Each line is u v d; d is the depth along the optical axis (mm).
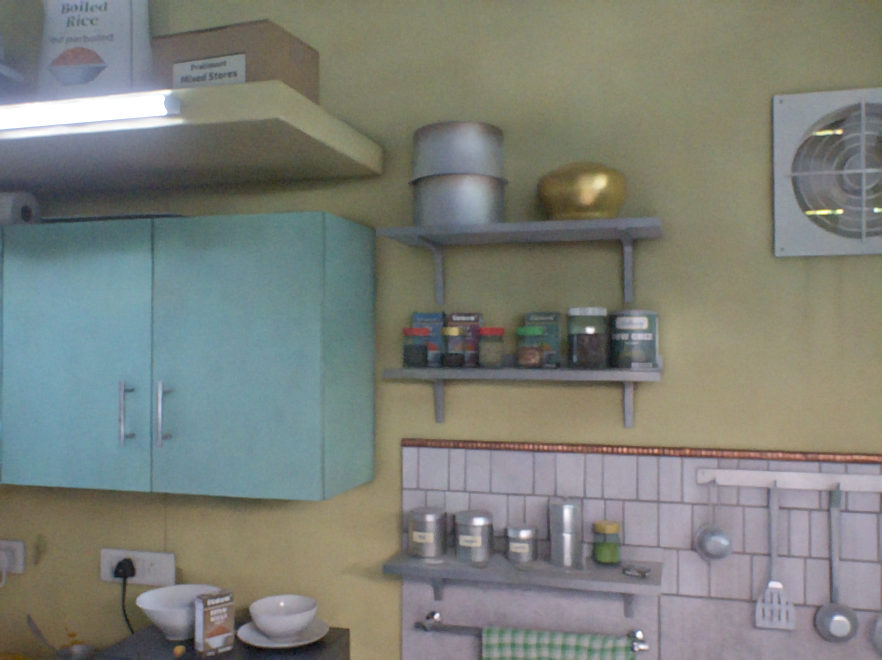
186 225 1827
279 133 1631
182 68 1854
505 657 1867
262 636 1876
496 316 1961
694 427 1836
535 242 1938
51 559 2292
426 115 2016
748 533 1795
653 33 1872
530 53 1948
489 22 1976
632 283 1868
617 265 1886
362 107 2061
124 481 1860
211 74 1826
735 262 1817
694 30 1848
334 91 2082
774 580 1741
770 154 1801
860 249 1739
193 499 2174
